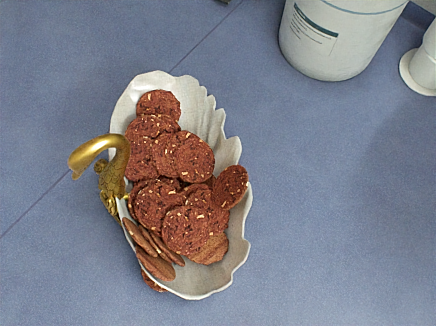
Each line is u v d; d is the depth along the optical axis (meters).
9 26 1.391
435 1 1.376
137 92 1.090
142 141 1.046
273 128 1.311
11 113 1.289
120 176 0.945
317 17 1.178
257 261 1.175
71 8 1.425
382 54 1.419
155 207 0.994
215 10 1.448
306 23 1.218
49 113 1.295
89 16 1.418
